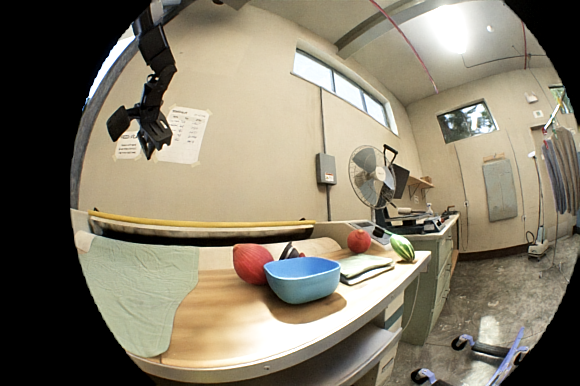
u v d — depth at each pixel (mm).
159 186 435
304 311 155
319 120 1147
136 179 344
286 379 187
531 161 1031
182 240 359
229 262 317
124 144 276
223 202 644
